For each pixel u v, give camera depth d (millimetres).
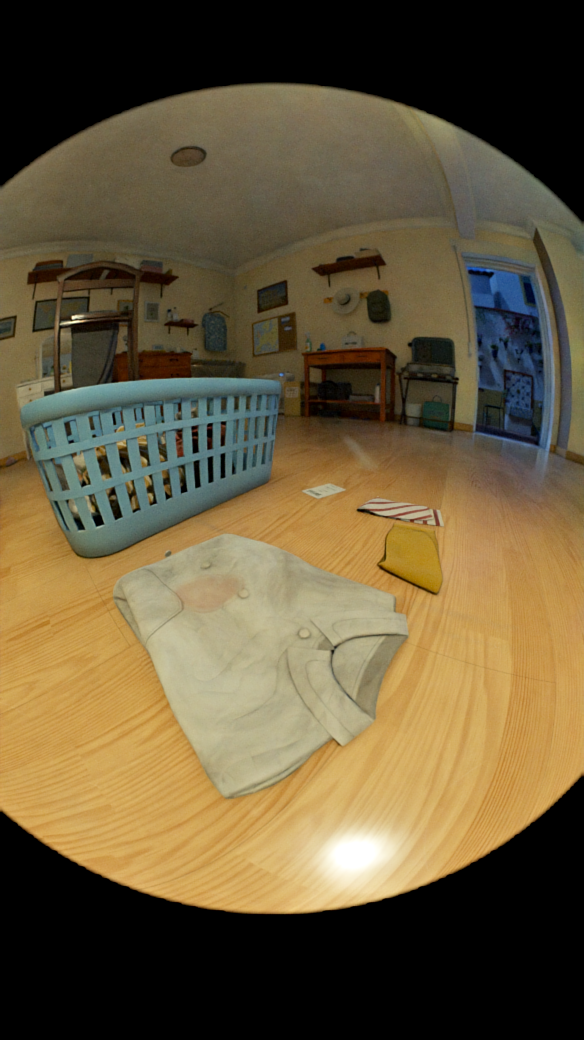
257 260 2902
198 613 213
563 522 331
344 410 3091
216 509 489
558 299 706
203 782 86
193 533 402
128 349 1037
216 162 736
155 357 2487
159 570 273
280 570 279
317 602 237
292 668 171
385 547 338
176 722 129
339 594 247
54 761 58
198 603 223
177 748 108
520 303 3366
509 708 90
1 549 311
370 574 291
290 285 2856
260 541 341
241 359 3896
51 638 174
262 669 172
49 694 115
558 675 84
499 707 97
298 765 99
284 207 1586
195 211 1504
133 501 357
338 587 257
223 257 2755
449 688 134
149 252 2109
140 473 339
